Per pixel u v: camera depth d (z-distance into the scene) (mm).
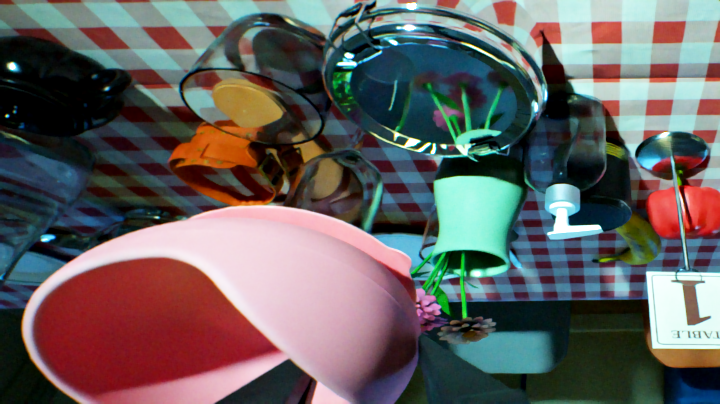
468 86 361
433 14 320
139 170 567
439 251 436
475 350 1329
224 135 421
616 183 495
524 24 371
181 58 426
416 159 558
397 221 679
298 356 167
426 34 315
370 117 389
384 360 191
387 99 372
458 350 1326
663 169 570
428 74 351
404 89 363
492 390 171
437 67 345
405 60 339
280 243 182
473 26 326
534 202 642
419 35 316
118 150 535
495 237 452
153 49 417
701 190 566
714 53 431
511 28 353
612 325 2887
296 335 167
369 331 185
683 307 442
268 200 474
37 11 384
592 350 2817
